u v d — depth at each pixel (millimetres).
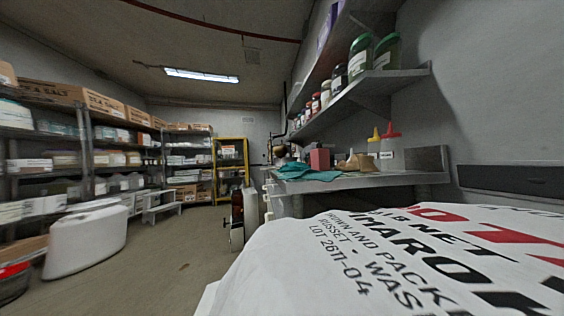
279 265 123
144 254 1474
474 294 109
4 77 1447
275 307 96
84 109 1732
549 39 371
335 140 1059
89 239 1407
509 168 390
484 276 124
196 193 2745
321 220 204
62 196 1581
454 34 476
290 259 129
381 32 617
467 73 446
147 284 1122
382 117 667
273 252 140
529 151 377
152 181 2967
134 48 1934
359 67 535
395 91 596
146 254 1468
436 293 106
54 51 2018
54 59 2000
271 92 2944
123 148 2459
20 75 1787
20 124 1435
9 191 1662
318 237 161
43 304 1181
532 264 144
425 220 205
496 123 405
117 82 2548
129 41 1849
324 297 97
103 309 1025
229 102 3285
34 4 1657
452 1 492
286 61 2088
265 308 98
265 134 3437
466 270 127
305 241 155
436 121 494
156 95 3011
